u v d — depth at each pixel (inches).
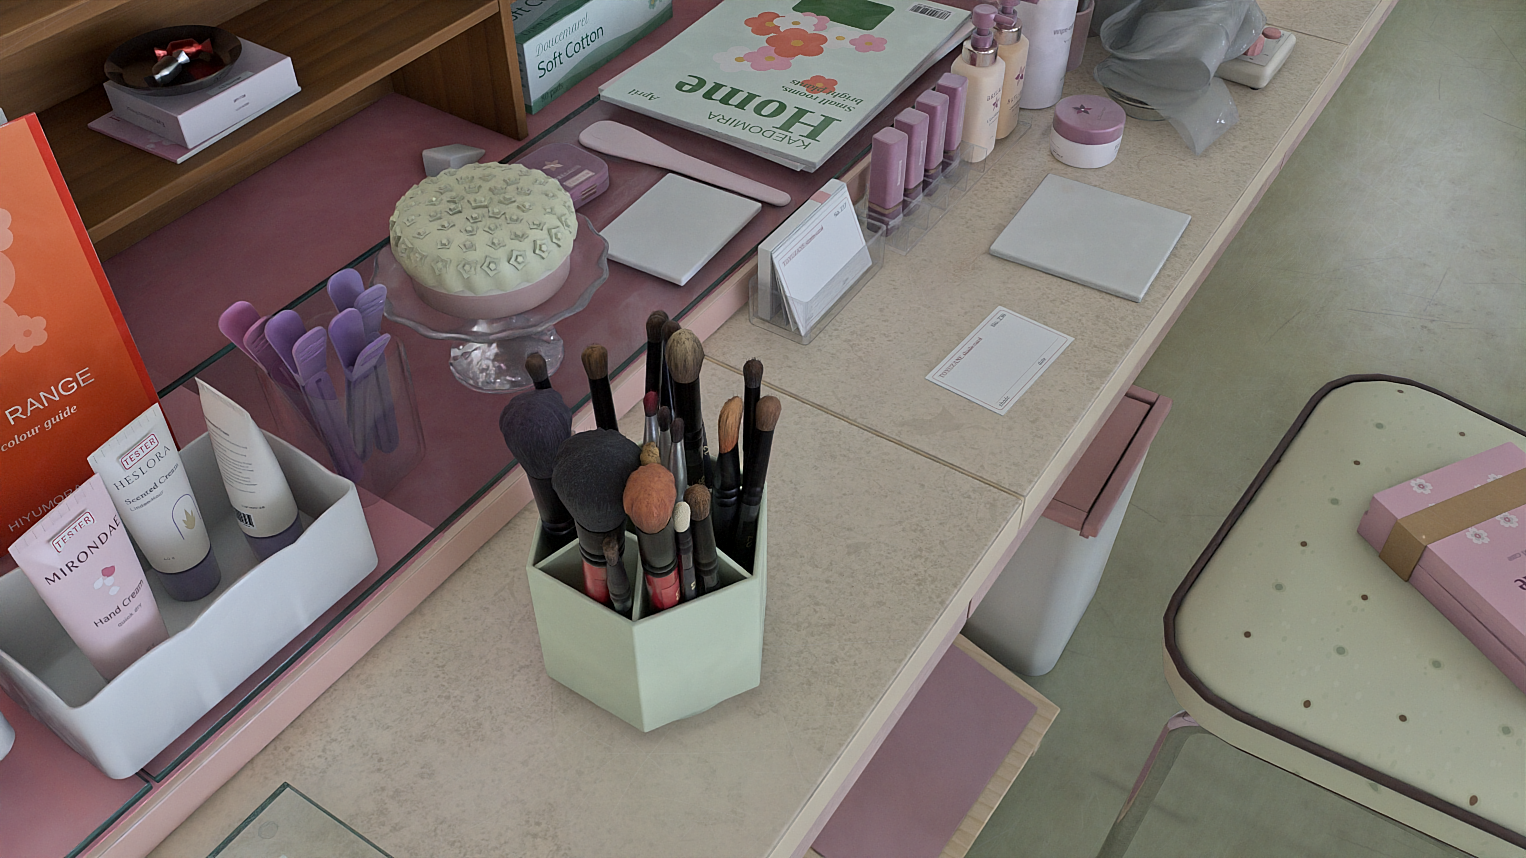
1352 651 39.58
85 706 21.11
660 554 20.58
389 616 26.11
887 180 34.49
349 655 25.51
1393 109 96.22
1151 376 75.18
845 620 26.61
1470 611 39.48
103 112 30.53
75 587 21.05
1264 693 38.79
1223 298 80.31
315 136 37.77
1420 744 37.39
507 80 36.38
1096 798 55.85
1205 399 73.78
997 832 54.73
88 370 25.75
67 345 25.16
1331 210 87.00
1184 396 73.96
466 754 24.39
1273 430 71.98
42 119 30.31
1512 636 38.21
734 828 23.30
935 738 54.06
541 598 23.32
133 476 22.91
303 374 24.81
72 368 25.47
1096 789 56.16
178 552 24.21
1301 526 43.28
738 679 24.51
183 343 31.30
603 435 19.75
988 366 32.14
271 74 30.23
